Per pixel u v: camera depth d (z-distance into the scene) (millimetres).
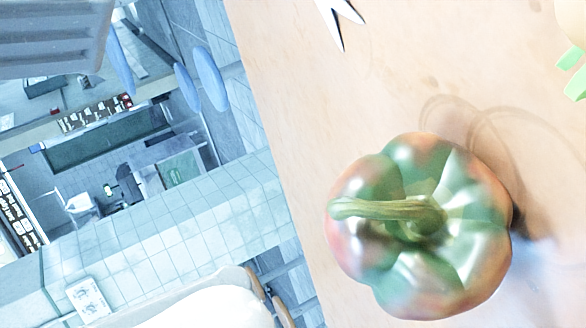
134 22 7922
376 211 193
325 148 416
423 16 233
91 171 9294
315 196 495
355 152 365
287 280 5437
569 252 212
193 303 53
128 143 9392
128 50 6889
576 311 223
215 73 2238
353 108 338
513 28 189
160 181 6345
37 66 74
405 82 269
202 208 2977
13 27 66
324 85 365
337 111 363
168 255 2943
